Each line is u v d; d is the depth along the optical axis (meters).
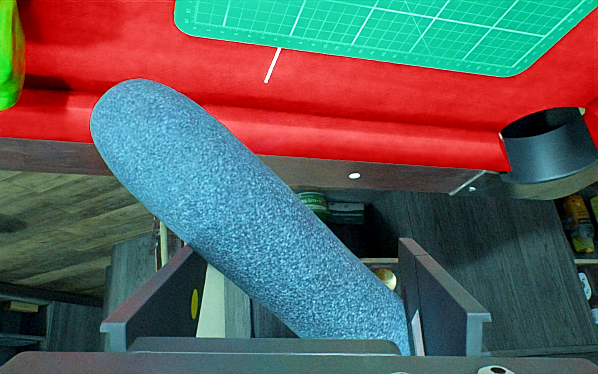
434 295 0.125
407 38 0.391
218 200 0.137
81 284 3.811
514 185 0.589
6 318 3.828
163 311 0.119
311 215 0.154
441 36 0.392
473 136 0.514
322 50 0.396
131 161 0.134
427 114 0.504
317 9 0.355
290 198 0.150
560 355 1.876
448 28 0.385
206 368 0.080
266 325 1.981
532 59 0.429
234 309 1.779
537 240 2.099
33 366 0.080
